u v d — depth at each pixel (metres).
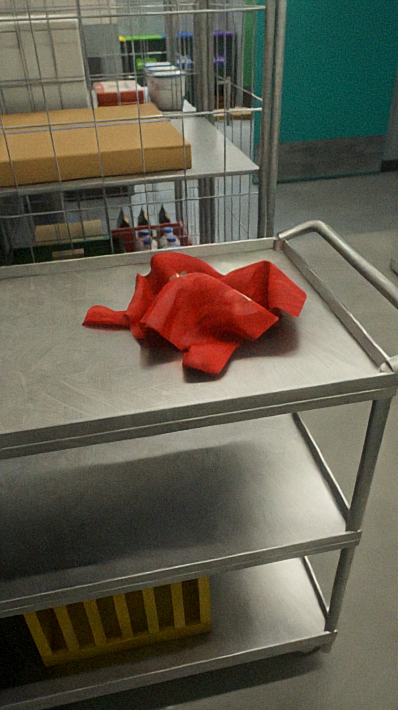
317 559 1.497
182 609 1.071
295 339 0.822
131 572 0.882
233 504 0.991
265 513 0.972
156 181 1.229
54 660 1.082
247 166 1.279
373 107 4.189
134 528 0.954
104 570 0.886
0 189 1.189
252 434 1.146
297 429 1.154
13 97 1.781
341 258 3.147
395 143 4.450
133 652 1.110
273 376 0.745
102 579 0.873
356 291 2.801
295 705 1.194
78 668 1.087
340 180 4.412
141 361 0.786
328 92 4.055
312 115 4.130
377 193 4.107
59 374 0.766
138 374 0.759
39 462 1.097
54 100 1.810
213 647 1.113
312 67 3.929
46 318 0.901
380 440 0.778
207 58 1.713
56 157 1.145
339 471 1.765
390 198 4.001
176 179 1.236
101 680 1.066
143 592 1.008
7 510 0.997
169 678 1.078
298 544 0.891
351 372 0.747
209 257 1.086
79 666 1.090
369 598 1.396
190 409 0.667
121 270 1.048
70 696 1.038
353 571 1.462
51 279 1.025
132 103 1.882
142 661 1.094
